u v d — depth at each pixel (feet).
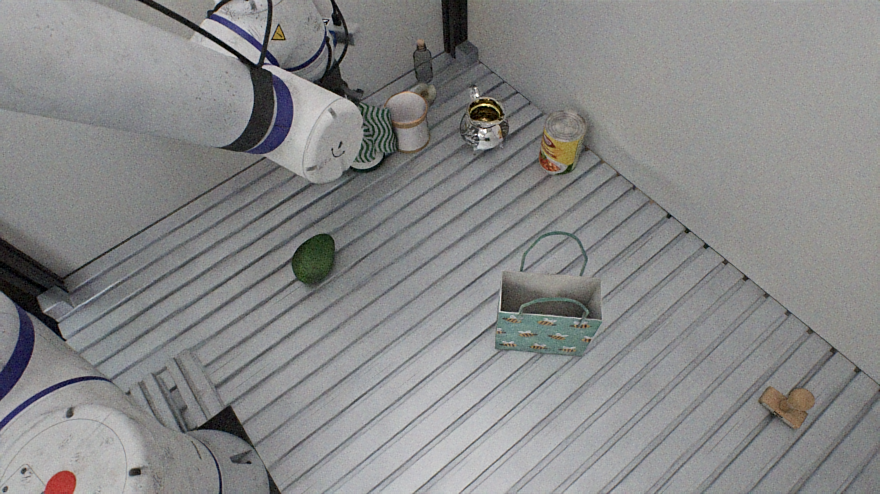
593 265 3.024
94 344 2.999
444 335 2.913
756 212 2.619
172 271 3.192
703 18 2.244
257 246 3.220
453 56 3.901
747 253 2.830
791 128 2.208
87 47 1.091
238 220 3.322
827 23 1.862
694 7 2.248
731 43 2.206
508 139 3.564
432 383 2.747
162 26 2.550
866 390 2.598
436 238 3.173
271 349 2.931
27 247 2.902
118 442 1.624
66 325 3.033
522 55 3.433
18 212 2.731
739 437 2.529
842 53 1.879
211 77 1.411
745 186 2.582
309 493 2.521
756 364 2.694
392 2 3.344
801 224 2.443
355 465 2.572
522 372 2.750
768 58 2.114
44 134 2.545
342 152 1.938
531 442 2.576
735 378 2.666
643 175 3.153
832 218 2.294
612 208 3.203
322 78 2.429
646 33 2.532
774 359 2.701
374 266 3.104
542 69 3.349
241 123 1.555
